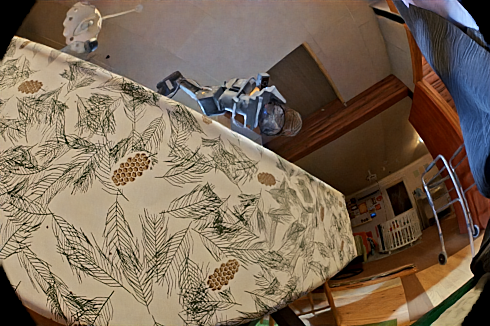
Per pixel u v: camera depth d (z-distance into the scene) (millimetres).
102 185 102
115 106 139
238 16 1170
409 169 3603
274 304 154
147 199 130
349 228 477
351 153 2978
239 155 252
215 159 215
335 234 369
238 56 1579
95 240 78
